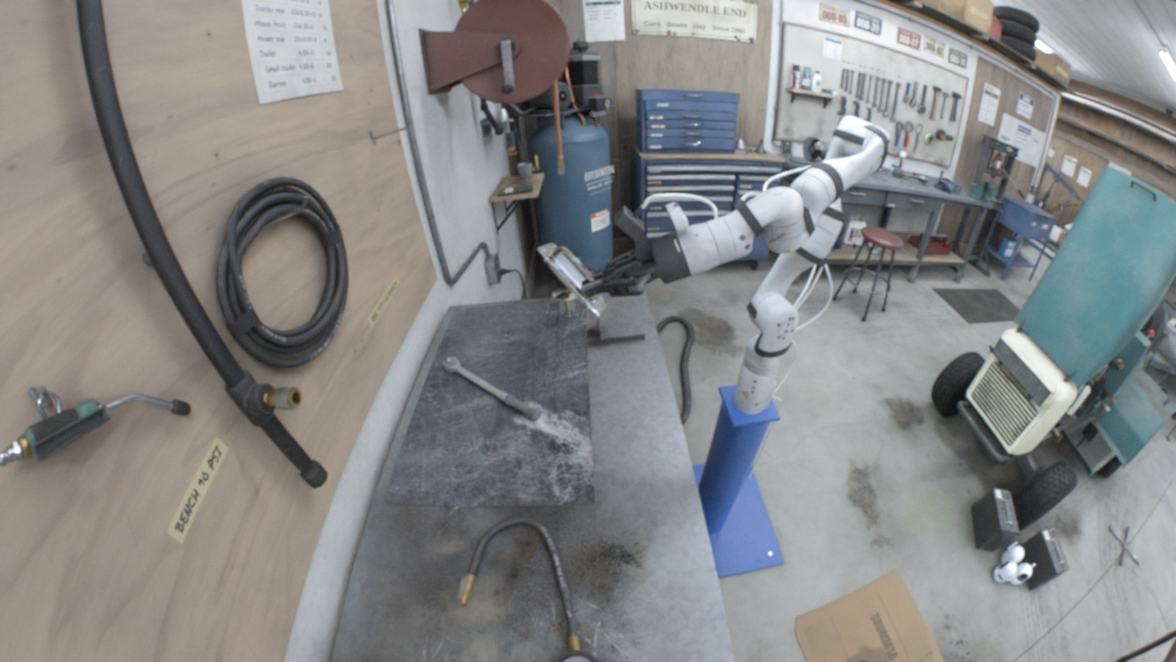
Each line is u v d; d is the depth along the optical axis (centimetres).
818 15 201.7
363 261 66.0
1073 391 76.8
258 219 35.4
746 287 281.7
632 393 80.6
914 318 242.6
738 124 262.5
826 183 52.1
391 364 79.1
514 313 106.1
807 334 233.8
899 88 228.0
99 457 14.1
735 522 140.4
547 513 59.8
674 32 217.4
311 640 36.8
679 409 192.0
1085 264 71.4
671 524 57.2
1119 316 57.1
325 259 53.8
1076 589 69.1
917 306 255.2
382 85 66.9
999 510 101.8
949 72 210.9
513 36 89.9
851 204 305.9
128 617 11.7
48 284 9.7
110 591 11.0
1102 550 73.8
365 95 60.9
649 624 44.8
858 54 216.2
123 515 15.3
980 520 111.8
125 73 12.7
